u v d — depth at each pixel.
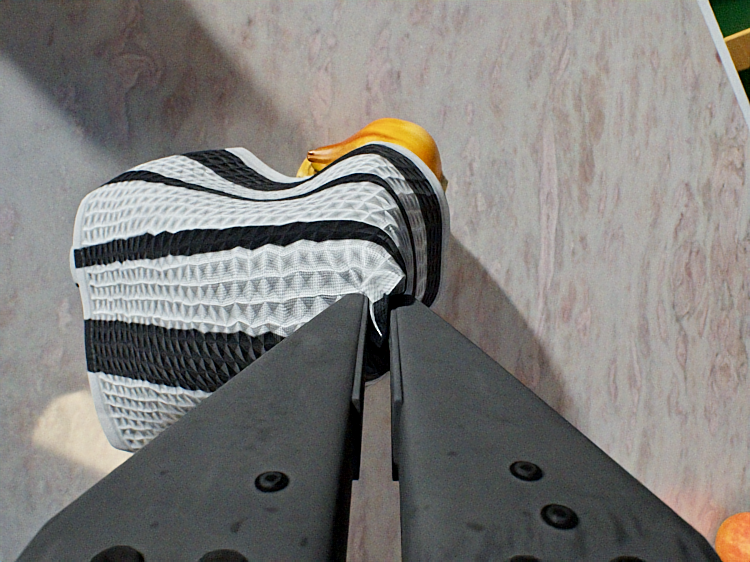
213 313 0.180
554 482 0.060
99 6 0.291
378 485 0.368
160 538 0.050
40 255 0.277
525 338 0.431
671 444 0.518
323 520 0.054
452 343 0.100
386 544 0.370
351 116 0.362
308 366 0.089
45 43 0.279
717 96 0.562
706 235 0.549
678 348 0.524
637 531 0.052
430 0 0.393
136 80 0.300
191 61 0.314
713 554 0.050
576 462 0.063
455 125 0.402
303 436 0.068
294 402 0.077
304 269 0.148
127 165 0.297
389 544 0.371
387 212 0.163
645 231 0.503
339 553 0.054
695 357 0.537
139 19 0.301
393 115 0.377
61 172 0.282
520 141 0.432
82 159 0.287
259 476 0.059
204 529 0.051
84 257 0.271
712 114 0.557
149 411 0.256
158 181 0.252
